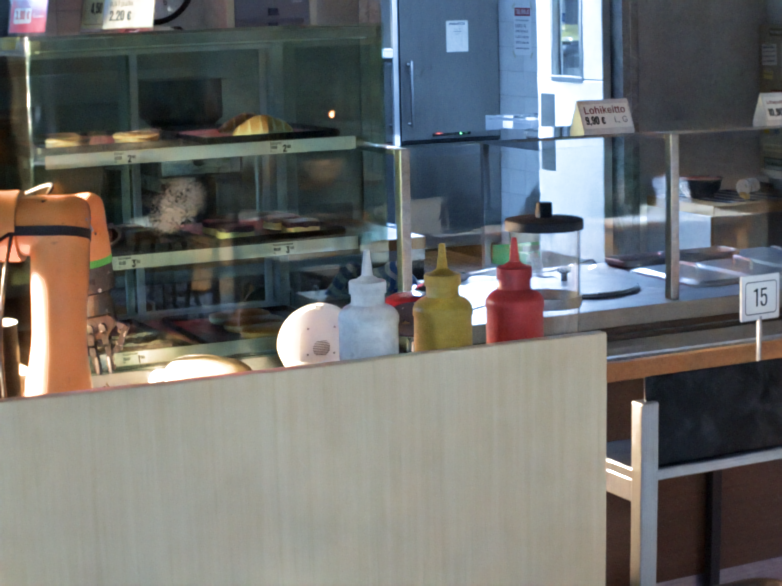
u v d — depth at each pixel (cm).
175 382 187.5
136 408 185.8
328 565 198.0
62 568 184.4
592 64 691.0
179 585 190.5
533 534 209.2
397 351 204.4
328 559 197.9
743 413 225.2
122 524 186.8
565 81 709.9
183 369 355.3
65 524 184.0
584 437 210.5
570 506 210.9
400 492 200.7
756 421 226.3
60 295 303.2
